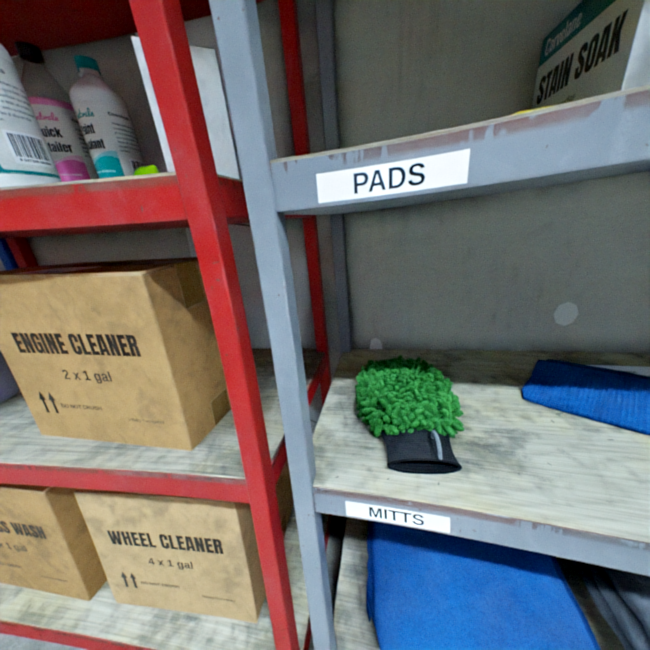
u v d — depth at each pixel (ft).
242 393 1.254
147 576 2.192
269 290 1.069
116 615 2.289
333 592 2.585
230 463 1.536
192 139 0.957
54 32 2.258
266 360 2.646
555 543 1.169
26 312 1.621
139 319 1.436
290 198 0.959
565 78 1.623
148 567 2.158
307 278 2.608
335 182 0.913
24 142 1.483
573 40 1.576
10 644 2.589
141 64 1.366
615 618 1.888
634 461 1.381
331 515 2.851
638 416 1.585
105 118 1.904
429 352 2.502
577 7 1.559
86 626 2.260
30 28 2.217
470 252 2.264
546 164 0.800
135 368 1.555
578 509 1.191
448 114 2.032
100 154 1.947
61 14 2.091
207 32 2.188
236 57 0.860
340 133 2.195
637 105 0.737
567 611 1.800
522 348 2.417
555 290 2.236
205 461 1.570
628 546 1.107
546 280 2.226
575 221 2.080
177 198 1.044
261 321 2.853
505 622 1.756
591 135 0.767
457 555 2.042
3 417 2.217
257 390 1.328
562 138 0.778
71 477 1.696
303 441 1.268
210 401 1.783
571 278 2.192
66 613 2.351
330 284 2.580
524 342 2.398
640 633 1.746
